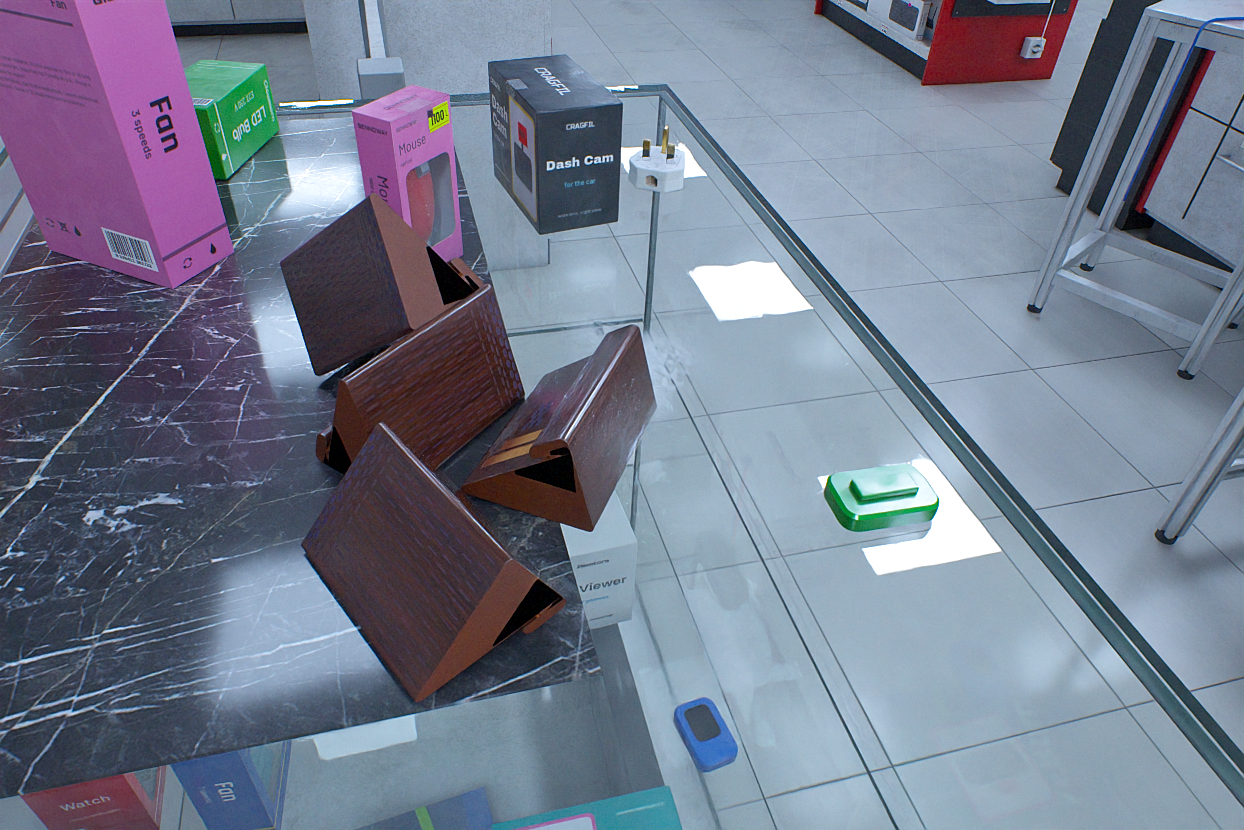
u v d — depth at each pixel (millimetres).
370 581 387
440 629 358
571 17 4593
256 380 524
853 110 3678
